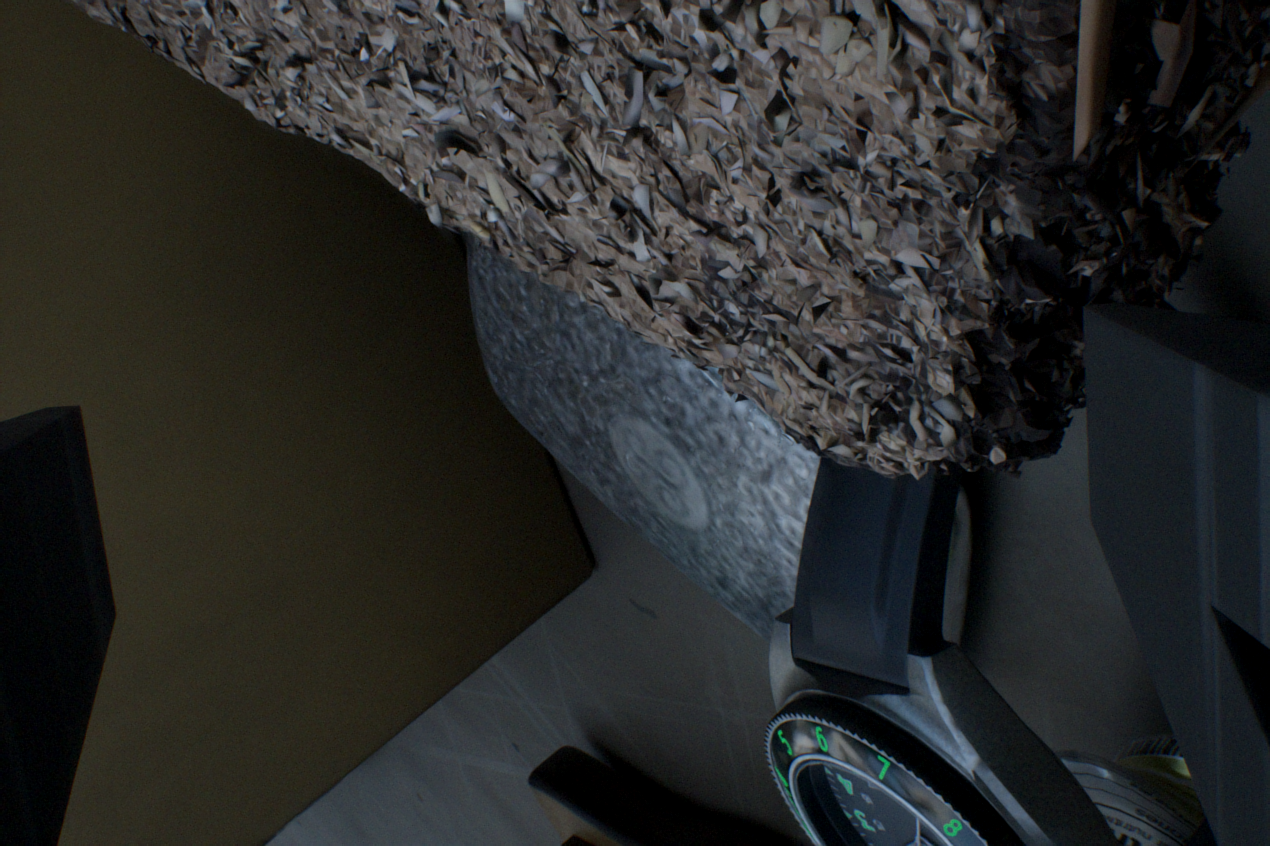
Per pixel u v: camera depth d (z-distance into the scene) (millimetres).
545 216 262
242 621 463
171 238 433
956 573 388
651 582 496
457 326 472
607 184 251
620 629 519
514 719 592
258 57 287
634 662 524
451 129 265
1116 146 215
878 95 214
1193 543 115
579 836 556
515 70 250
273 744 475
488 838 655
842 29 212
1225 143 240
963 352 228
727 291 248
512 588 497
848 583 299
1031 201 215
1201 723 117
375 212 455
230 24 283
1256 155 305
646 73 236
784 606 414
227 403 449
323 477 465
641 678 526
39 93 412
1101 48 200
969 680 291
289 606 468
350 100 276
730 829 524
